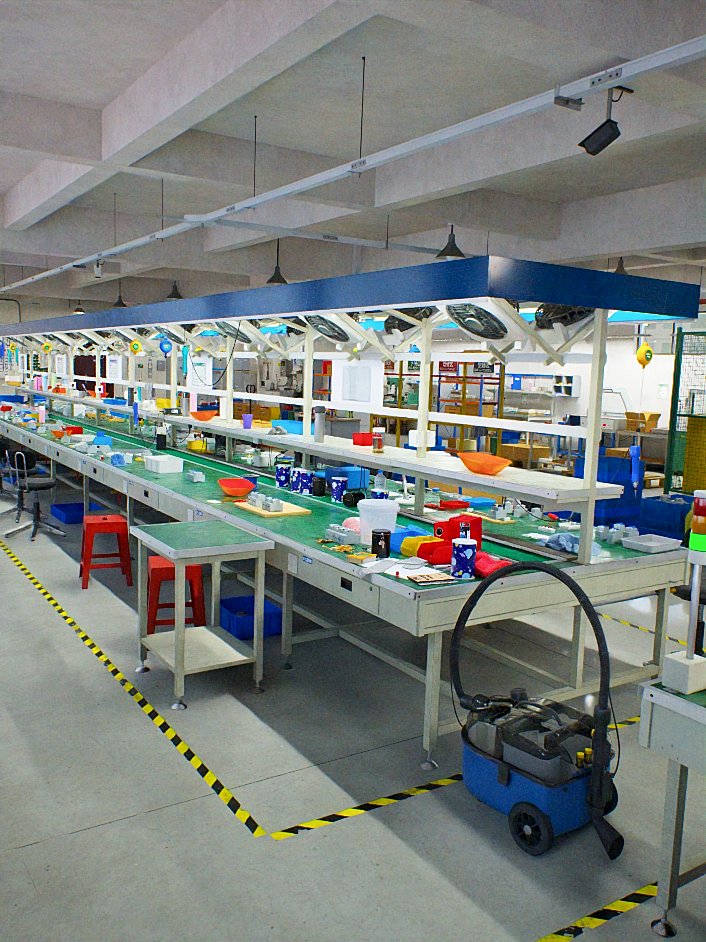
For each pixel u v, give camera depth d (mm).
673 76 3687
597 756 2662
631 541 3921
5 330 11371
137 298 19270
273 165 7453
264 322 7219
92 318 7625
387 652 4040
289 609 4196
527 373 16980
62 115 6413
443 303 3284
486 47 3431
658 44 3600
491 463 4051
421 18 3171
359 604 3401
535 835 2658
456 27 3242
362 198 8017
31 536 6963
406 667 3872
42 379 11703
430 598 3070
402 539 3662
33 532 7019
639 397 14654
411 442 4538
